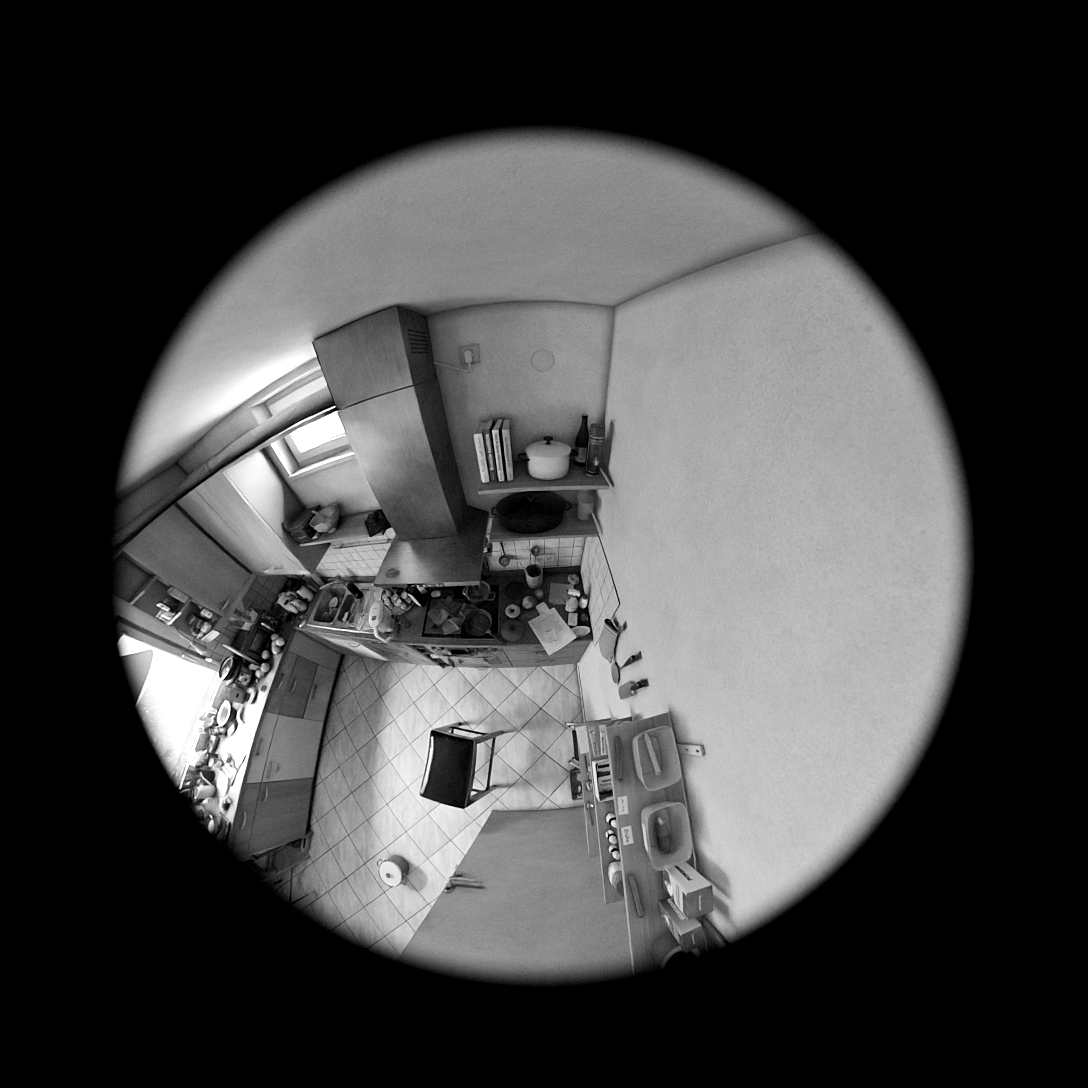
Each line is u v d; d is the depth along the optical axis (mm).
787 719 163
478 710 1747
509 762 1431
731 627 316
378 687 1780
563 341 639
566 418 908
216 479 450
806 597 172
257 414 537
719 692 319
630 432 680
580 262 237
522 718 1712
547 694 1868
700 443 363
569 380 771
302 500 1002
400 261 161
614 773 384
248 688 830
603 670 1174
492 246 177
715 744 290
